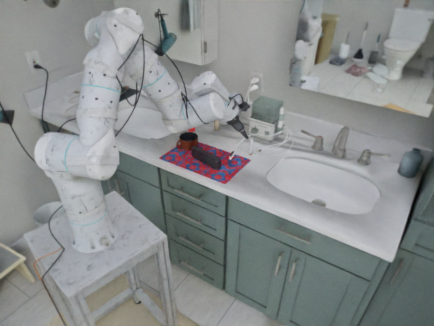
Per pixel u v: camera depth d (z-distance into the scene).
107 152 0.956
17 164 1.948
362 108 1.453
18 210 2.058
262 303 1.678
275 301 1.595
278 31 1.476
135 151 1.549
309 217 1.211
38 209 2.135
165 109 1.190
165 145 1.589
